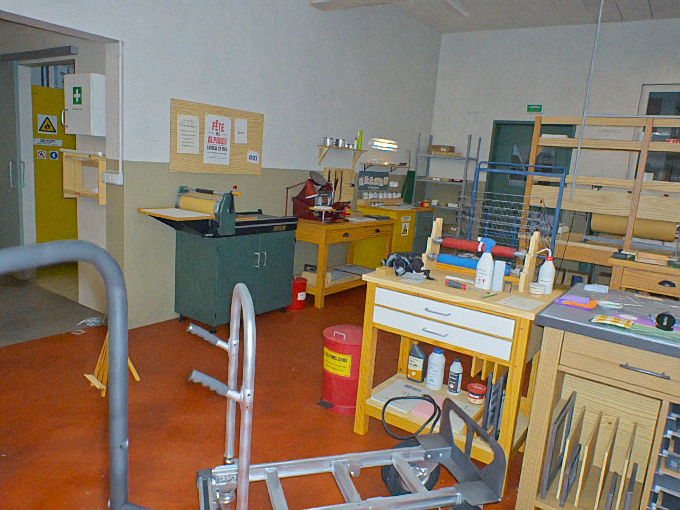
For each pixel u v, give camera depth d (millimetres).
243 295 1475
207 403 2808
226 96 4224
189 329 1687
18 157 4662
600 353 1790
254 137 4546
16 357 3188
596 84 6152
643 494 1759
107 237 3801
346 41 5437
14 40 4556
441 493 1764
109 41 3454
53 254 642
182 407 2742
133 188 3666
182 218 3437
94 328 3796
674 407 1769
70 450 2278
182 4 3738
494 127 6916
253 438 2499
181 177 3992
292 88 4867
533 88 6580
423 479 2130
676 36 5639
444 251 7159
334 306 4885
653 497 1797
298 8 4748
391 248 5900
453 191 7370
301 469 1879
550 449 1953
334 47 5286
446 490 1783
